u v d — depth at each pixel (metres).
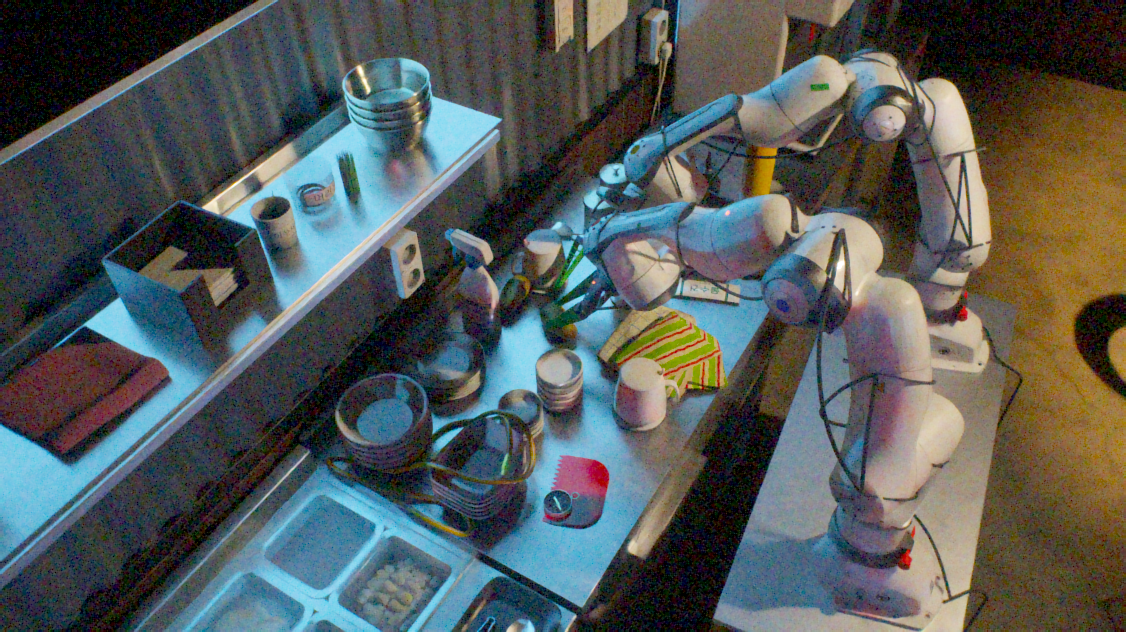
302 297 1.162
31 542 0.925
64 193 1.085
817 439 1.815
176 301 1.061
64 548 1.291
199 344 1.105
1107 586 2.377
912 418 1.275
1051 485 2.595
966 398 1.877
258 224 1.187
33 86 0.933
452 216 1.859
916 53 2.757
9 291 1.073
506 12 1.752
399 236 1.669
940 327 1.887
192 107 1.211
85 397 1.037
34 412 1.023
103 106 1.082
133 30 1.008
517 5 1.797
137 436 1.009
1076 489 2.584
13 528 0.931
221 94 1.224
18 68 0.913
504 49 1.803
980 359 1.938
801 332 3.035
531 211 2.096
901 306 1.203
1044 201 3.477
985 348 1.959
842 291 1.211
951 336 1.891
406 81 1.382
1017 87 4.031
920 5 4.209
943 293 1.827
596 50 2.157
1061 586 2.380
